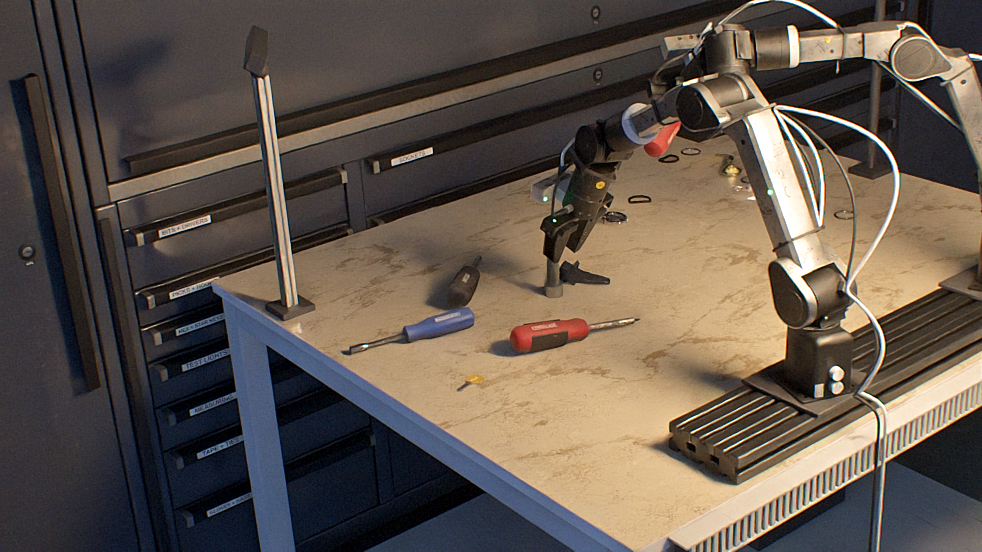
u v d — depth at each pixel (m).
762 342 1.973
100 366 2.283
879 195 2.477
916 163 3.691
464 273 2.164
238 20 2.259
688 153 2.747
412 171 2.587
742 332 2.005
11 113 2.061
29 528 2.286
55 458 2.279
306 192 2.410
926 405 1.789
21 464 2.242
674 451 1.714
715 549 1.569
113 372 2.297
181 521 2.481
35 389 2.219
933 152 3.729
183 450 2.425
